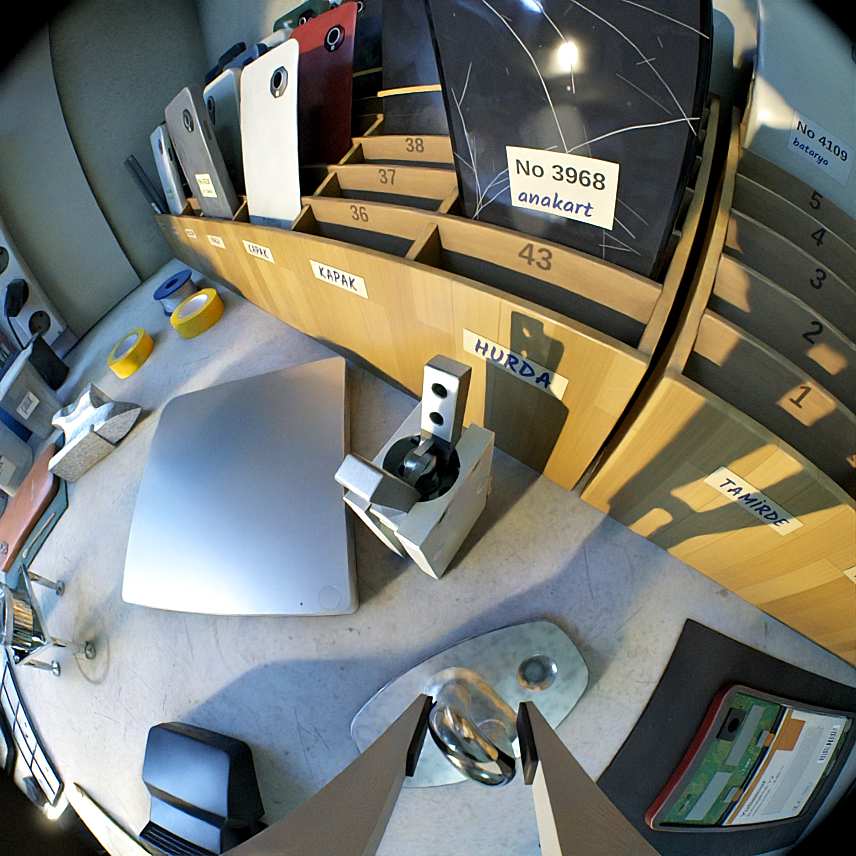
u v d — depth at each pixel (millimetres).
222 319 263
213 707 95
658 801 53
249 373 216
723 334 74
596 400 101
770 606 92
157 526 135
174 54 178
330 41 109
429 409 88
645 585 121
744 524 83
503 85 60
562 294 106
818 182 54
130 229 316
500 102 66
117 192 264
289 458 155
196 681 102
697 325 78
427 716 71
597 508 144
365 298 146
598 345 86
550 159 74
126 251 329
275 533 133
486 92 65
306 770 82
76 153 167
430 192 131
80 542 141
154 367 237
